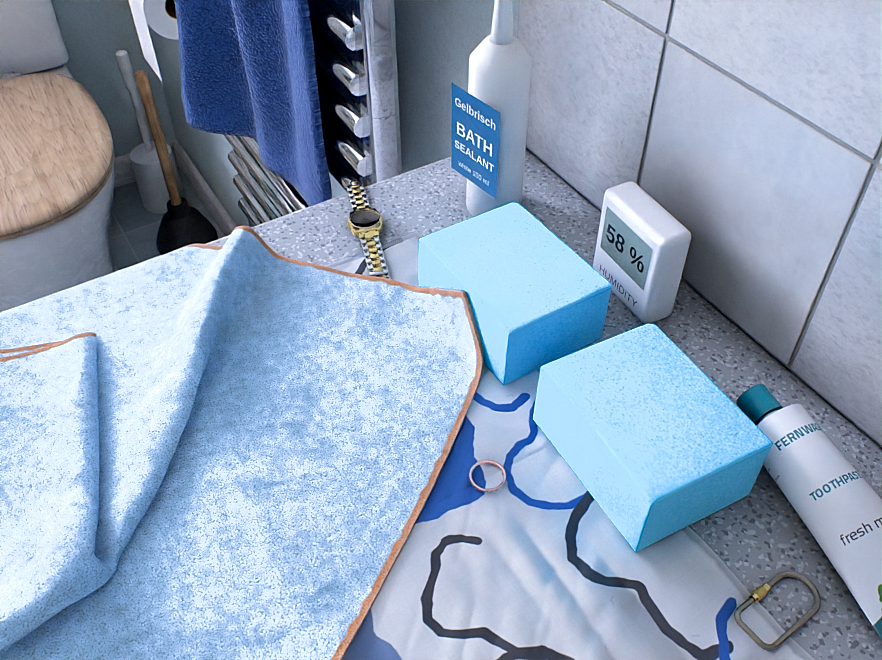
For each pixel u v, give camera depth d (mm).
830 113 437
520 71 558
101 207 1440
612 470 441
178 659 408
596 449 449
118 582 436
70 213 1359
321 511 464
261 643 412
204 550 448
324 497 470
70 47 1864
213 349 546
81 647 412
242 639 414
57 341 555
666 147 555
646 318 558
